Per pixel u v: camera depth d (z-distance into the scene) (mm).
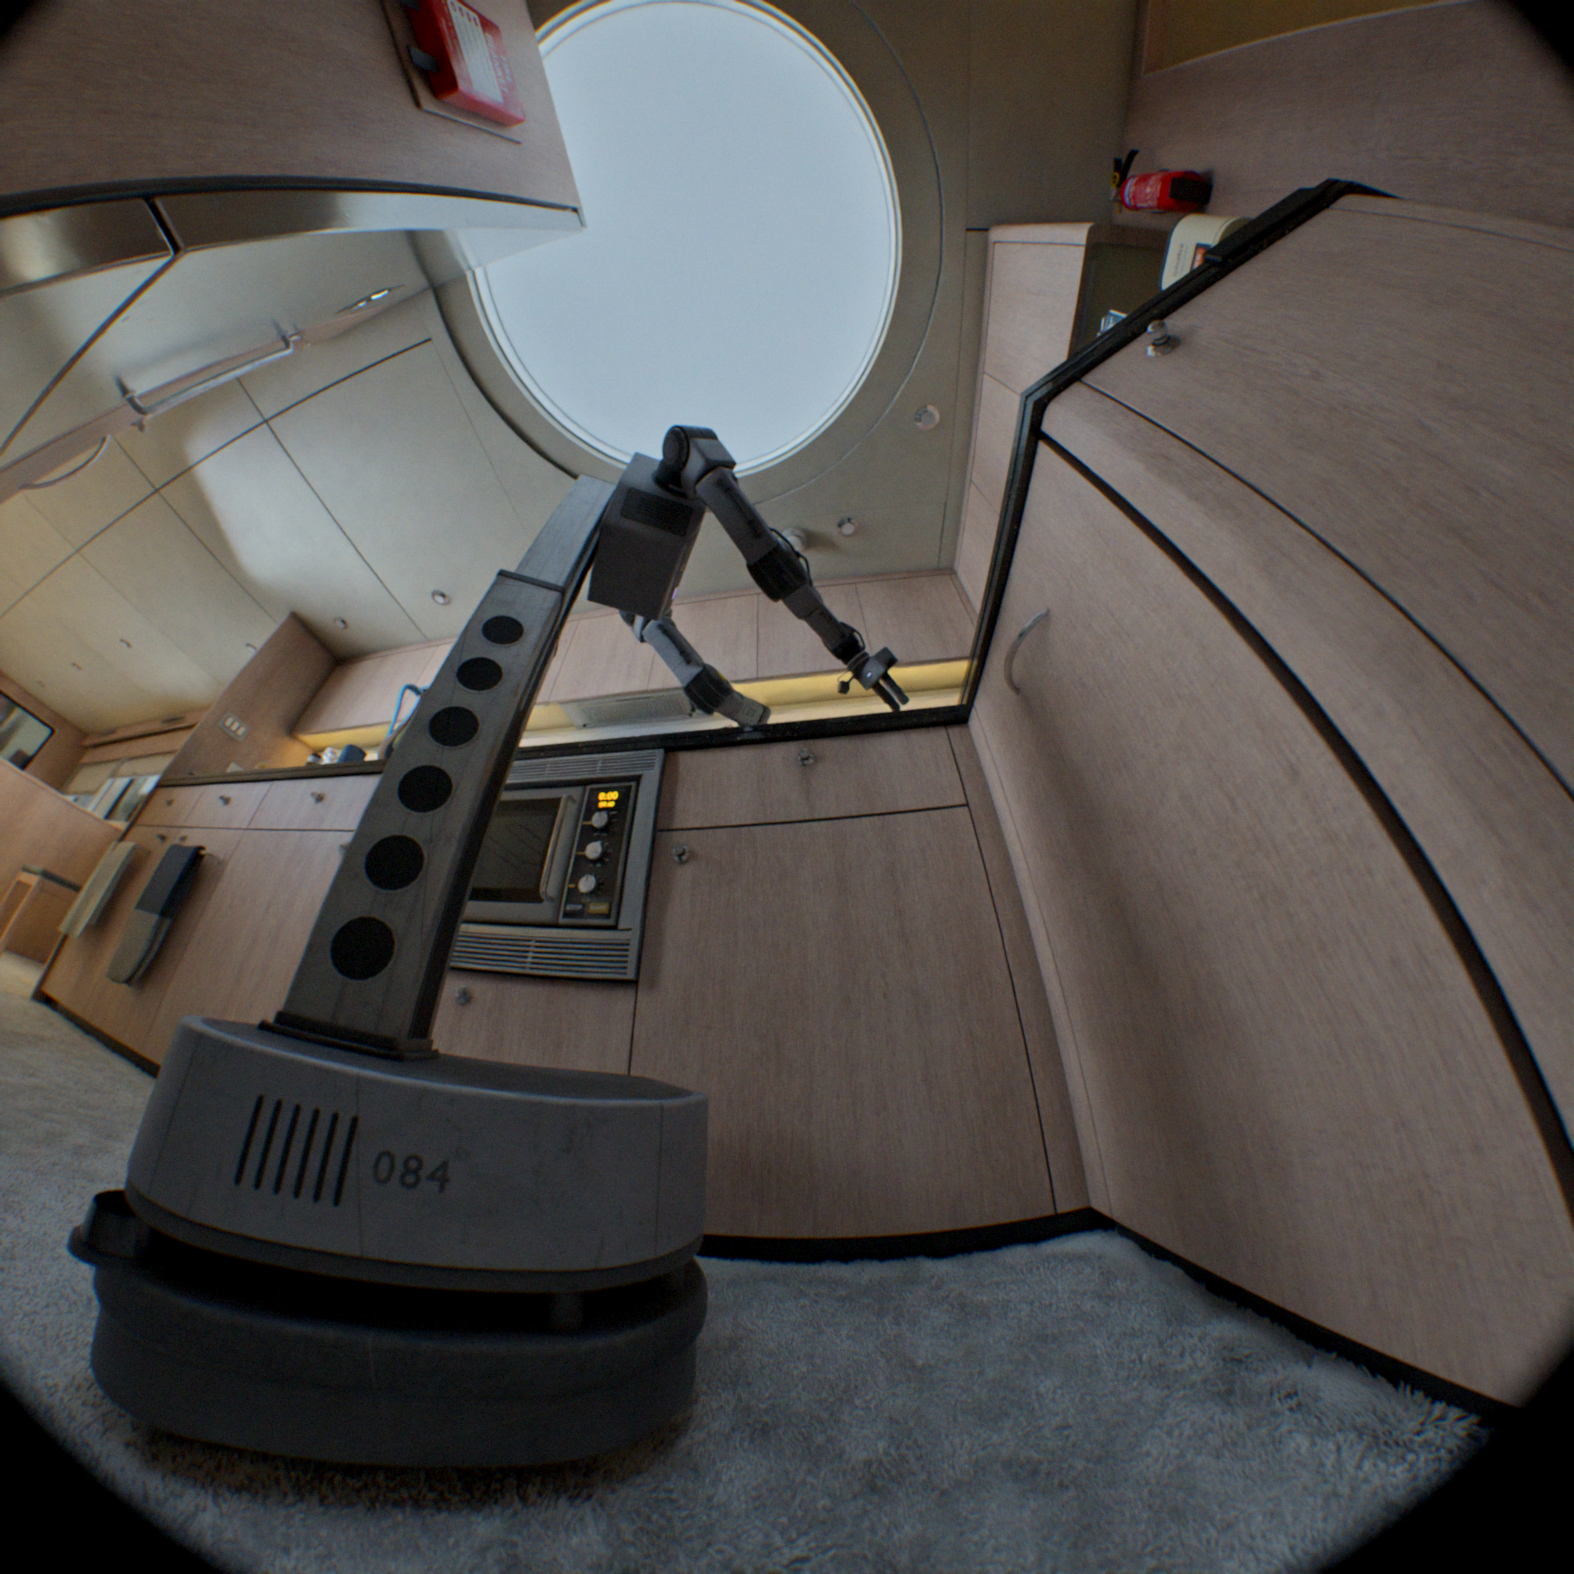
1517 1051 83
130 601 1674
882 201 990
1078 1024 498
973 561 1612
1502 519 128
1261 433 259
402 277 682
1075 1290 300
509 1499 101
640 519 865
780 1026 628
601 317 1219
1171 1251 289
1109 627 420
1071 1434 136
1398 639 164
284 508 1460
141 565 1525
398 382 1193
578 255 1074
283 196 249
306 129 244
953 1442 151
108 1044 624
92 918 797
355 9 230
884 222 1033
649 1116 273
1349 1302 108
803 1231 451
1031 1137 481
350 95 273
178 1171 130
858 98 760
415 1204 180
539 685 720
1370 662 173
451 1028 658
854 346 1314
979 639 771
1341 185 227
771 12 612
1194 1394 135
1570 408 97
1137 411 359
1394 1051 138
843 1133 525
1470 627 135
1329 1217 143
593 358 1314
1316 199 248
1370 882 168
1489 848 110
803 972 675
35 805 1317
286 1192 152
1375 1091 142
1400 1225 103
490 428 1356
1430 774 139
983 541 1488
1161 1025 342
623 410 1456
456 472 1461
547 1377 146
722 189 969
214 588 1701
